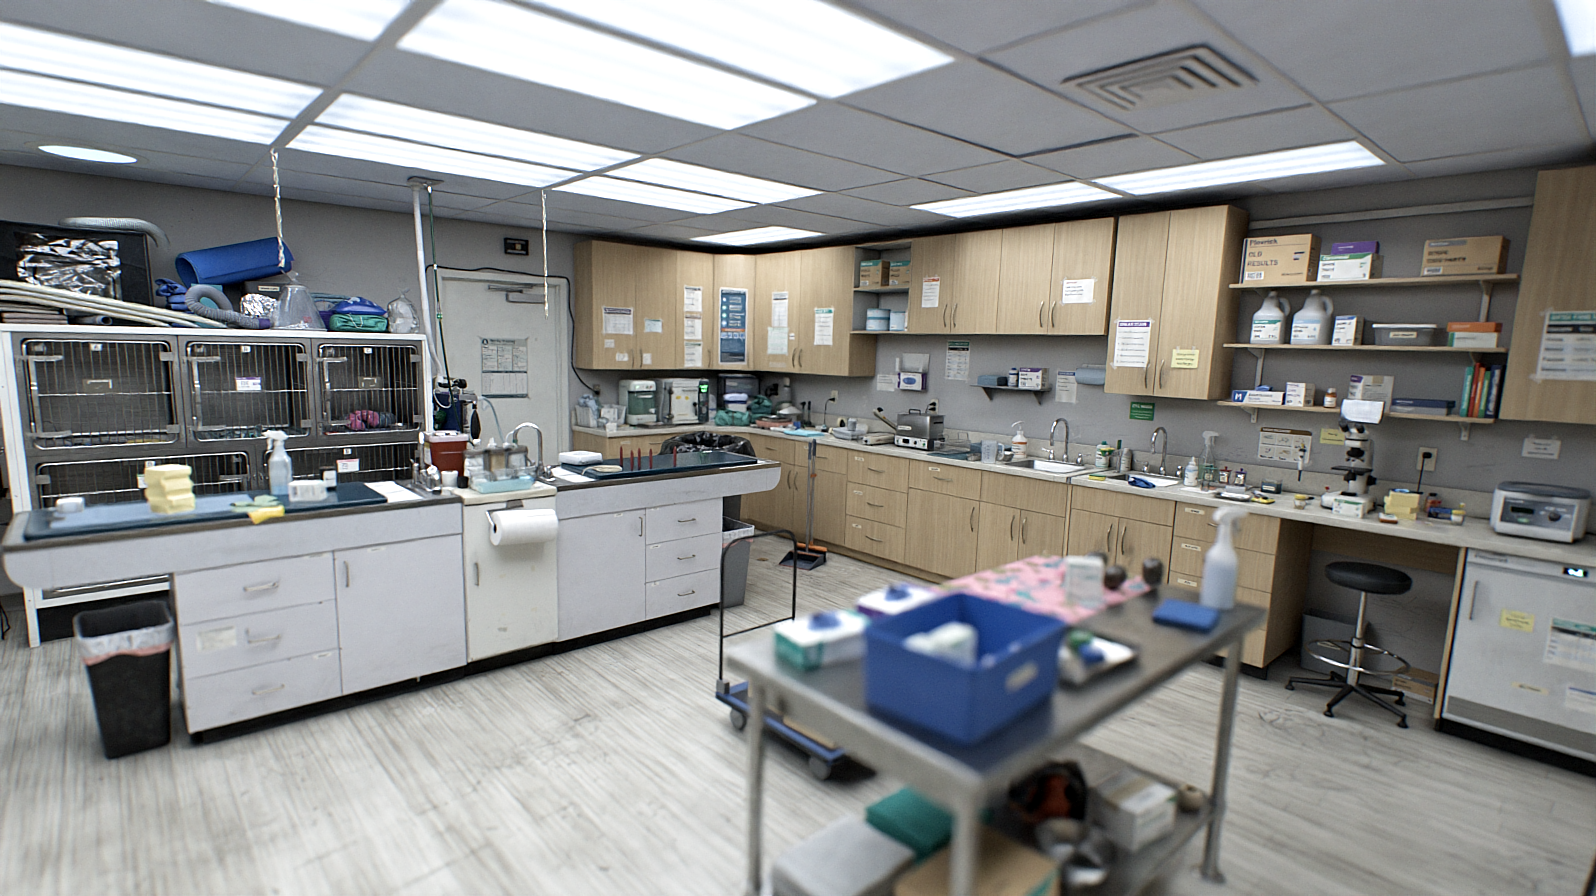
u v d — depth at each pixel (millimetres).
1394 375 3944
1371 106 2769
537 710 3492
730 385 7343
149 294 4414
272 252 4918
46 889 2306
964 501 5236
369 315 4910
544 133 3394
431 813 2720
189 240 4888
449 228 5897
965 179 4146
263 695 3203
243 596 3113
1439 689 3427
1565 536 3211
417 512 3503
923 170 3942
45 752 3047
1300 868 2544
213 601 3049
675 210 5333
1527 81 2484
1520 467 3620
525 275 6329
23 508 3955
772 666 1840
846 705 1650
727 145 3542
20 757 3007
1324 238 4120
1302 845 2664
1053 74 2552
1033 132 3246
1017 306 5144
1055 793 2254
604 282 6441
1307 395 4095
